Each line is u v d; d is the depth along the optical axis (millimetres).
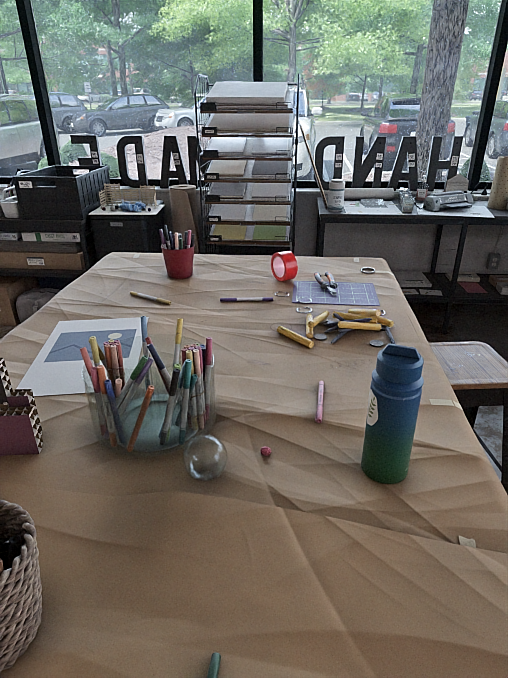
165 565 710
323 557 715
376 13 20556
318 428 1017
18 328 1464
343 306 1612
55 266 3383
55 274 3336
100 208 3319
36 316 1544
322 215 3111
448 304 3329
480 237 3683
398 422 805
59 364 1262
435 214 3063
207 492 853
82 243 3214
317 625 636
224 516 777
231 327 1467
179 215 3387
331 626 634
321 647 614
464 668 591
